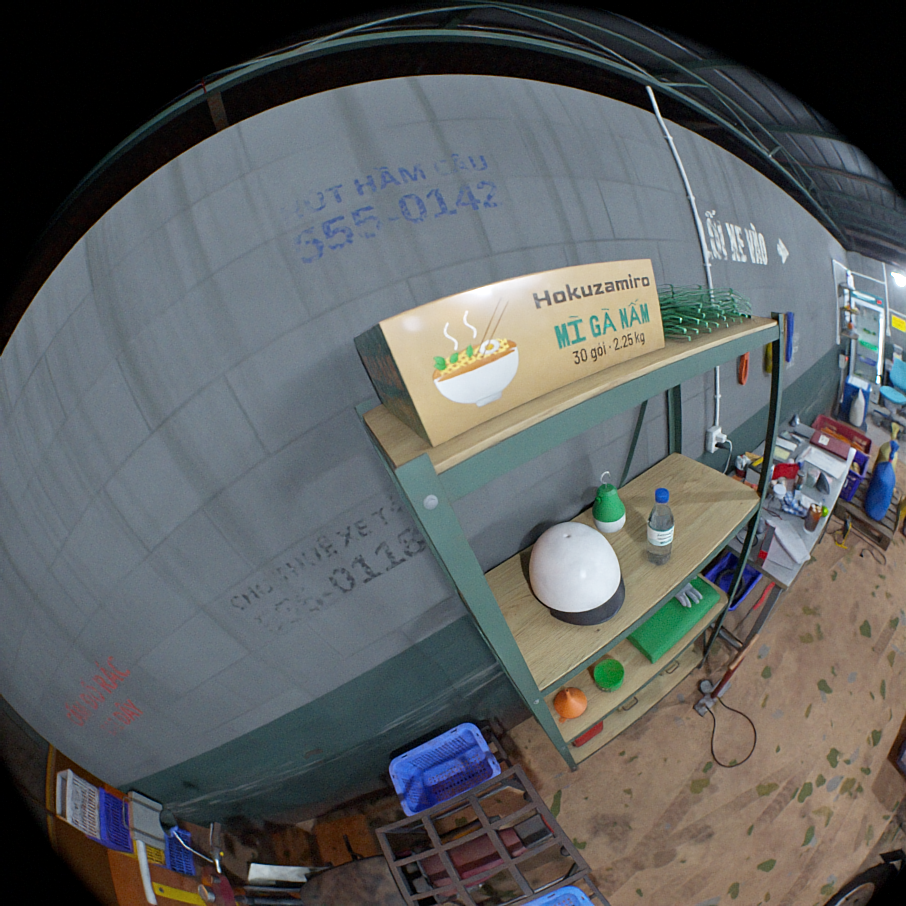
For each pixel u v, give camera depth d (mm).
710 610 1157
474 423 360
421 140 337
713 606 1163
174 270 284
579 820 1198
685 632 1110
